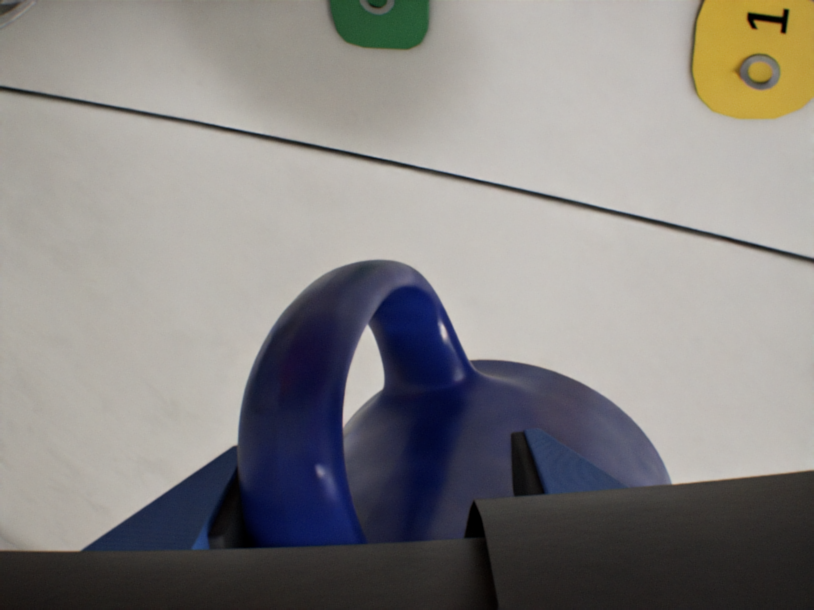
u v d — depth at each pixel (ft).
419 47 1.018
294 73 1.098
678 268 1.104
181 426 1.734
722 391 1.214
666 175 1.023
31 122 1.307
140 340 1.587
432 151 1.110
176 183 1.293
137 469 1.921
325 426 0.390
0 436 2.069
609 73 0.962
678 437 1.303
